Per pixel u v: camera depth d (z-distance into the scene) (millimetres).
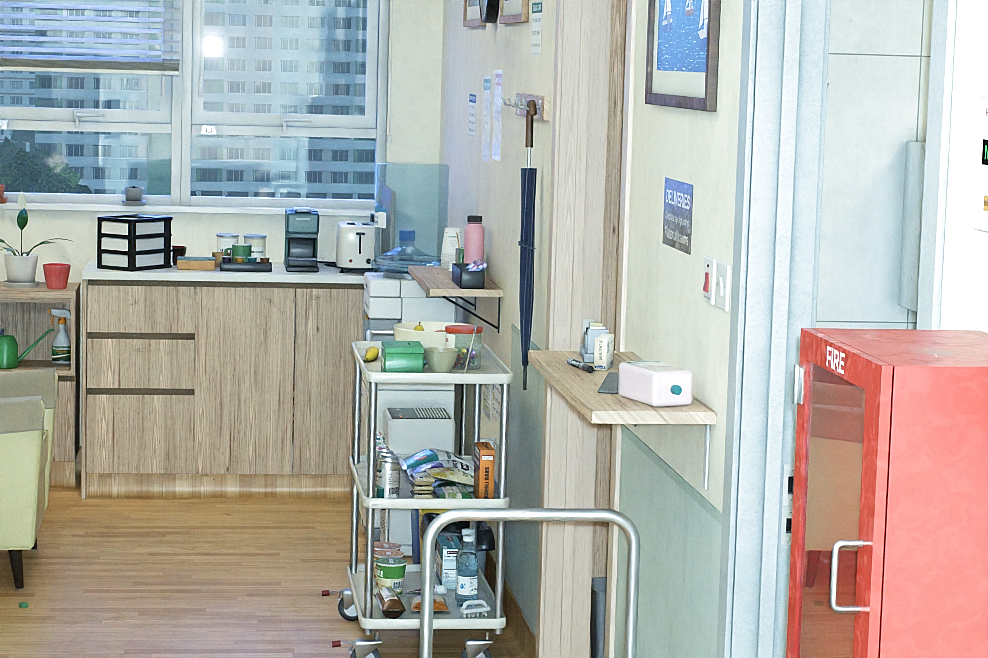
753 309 4027
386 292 8128
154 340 8822
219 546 8082
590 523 6336
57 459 9035
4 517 7280
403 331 6772
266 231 9360
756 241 4012
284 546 8112
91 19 9118
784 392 4053
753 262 4016
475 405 7050
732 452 4064
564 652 6354
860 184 5051
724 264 4167
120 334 8838
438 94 9378
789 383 4052
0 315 9256
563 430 6288
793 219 4016
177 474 8958
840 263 5068
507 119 7277
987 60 2794
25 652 6600
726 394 4169
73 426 9027
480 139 7993
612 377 4513
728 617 4098
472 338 6474
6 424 7226
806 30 3977
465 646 6504
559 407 6278
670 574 4641
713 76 4270
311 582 7573
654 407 4270
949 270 2926
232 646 6732
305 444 8946
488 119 7763
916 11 5018
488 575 7584
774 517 4067
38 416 7234
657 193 4833
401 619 6422
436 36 9347
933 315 2956
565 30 6151
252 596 7355
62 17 9113
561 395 6275
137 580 7531
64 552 7916
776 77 3980
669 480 4664
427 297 8442
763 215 4008
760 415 4053
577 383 4557
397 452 7916
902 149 5053
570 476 6294
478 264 7444
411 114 9374
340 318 8901
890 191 5062
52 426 7874
